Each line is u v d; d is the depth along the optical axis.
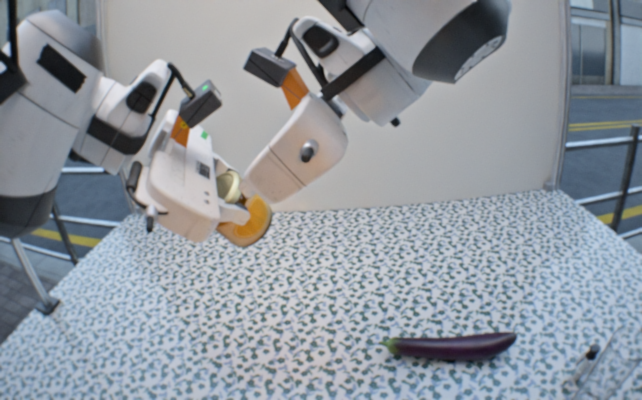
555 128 0.943
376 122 0.305
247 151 0.945
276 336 0.512
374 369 0.435
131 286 0.609
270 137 0.935
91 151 0.249
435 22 0.180
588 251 0.632
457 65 0.200
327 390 0.396
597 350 0.301
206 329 0.515
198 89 0.321
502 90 0.908
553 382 0.335
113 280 0.618
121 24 0.828
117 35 0.837
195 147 0.364
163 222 0.252
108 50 0.843
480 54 0.214
